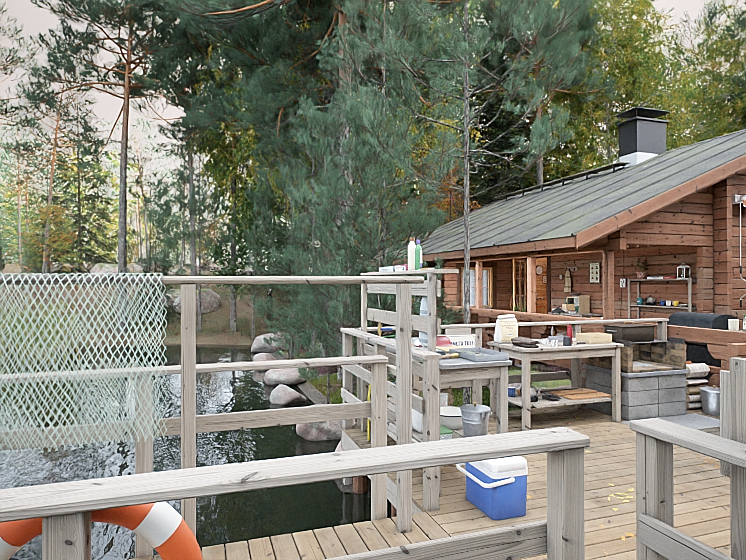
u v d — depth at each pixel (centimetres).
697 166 812.8
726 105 2333.0
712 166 756.6
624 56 2006.0
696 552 144.7
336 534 292.6
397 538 285.9
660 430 156.8
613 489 352.6
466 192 607.0
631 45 1987.9
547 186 1593.2
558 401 506.5
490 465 308.7
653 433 158.7
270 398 863.8
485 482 314.1
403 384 292.4
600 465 398.6
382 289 447.3
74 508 107.4
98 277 244.4
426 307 370.4
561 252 820.3
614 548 274.6
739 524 148.4
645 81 1881.3
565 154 2336.3
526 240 745.8
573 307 1069.1
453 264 1210.1
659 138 1229.1
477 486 323.3
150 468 268.6
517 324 537.9
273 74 1060.7
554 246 683.8
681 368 548.8
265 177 1113.6
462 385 551.0
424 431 324.1
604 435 477.2
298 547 276.4
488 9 1875.1
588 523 303.1
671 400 543.9
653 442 161.0
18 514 104.2
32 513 104.9
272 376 997.8
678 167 884.9
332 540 283.8
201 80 1723.3
